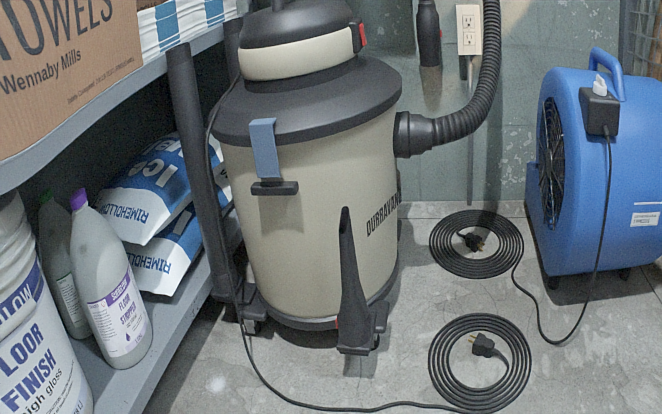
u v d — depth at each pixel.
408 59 1.131
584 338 0.701
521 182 1.173
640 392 0.547
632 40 0.852
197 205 0.804
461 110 0.765
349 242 0.655
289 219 0.709
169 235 0.902
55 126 0.447
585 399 0.579
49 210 0.660
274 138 0.627
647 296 0.717
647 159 0.575
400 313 0.908
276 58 0.671
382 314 0.800
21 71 0.380
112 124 1.057
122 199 0.846
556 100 0.740
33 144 0.401
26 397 0.412
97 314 0.602
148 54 0.722
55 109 0.444
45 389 0.438
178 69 0.700
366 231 0.758
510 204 1.187
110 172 1.055
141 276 0.850
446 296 0.925
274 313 0.839
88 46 0.510
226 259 0.766
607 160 0.607
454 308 0.888
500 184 1.195
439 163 1.224
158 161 0.930
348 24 0.717
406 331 0.860
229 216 1.122
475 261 1.002
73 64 0.477
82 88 0.507
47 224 0.648
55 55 0.433
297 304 0.793
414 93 1.164
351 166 0.692
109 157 1.048
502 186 1.196
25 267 0.432
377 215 0.768
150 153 0.997
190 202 1.003
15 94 0.374
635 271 0.795
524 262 0.960
